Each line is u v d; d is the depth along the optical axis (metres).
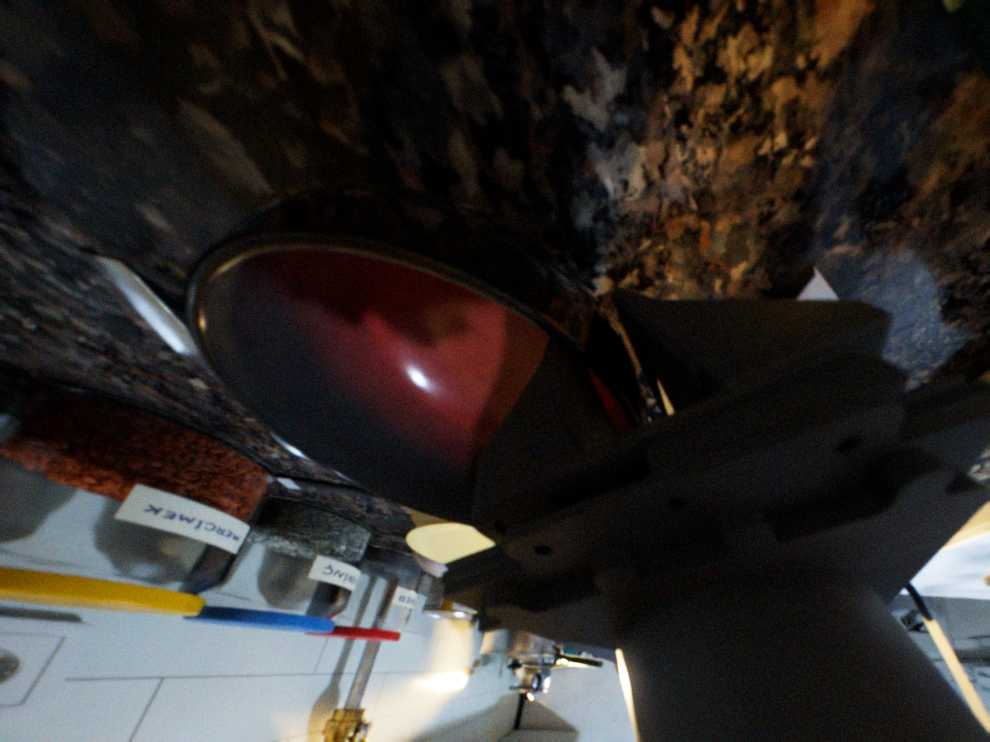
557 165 0.082
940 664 2.169
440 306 0.108
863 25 0.063
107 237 0.102
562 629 0.064
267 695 0.361
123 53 0.070
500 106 0.074
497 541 0.057
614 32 0.065
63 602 0.173
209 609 0.234
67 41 0.069
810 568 0.053
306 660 0.404
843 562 0.053
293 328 0.093
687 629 0.051
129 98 0.076
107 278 0.112
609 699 1.668
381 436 0.132
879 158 0.079
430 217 0.058
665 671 0.052
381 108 0.075
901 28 0.063
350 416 0.121
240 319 0.077
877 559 0.054
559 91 0.072
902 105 0.071
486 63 0.069
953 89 0.069
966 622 1.735
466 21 0.065
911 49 0.065
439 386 0.136
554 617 0.058
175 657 0.278
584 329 0.070
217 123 0.079
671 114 0.074
